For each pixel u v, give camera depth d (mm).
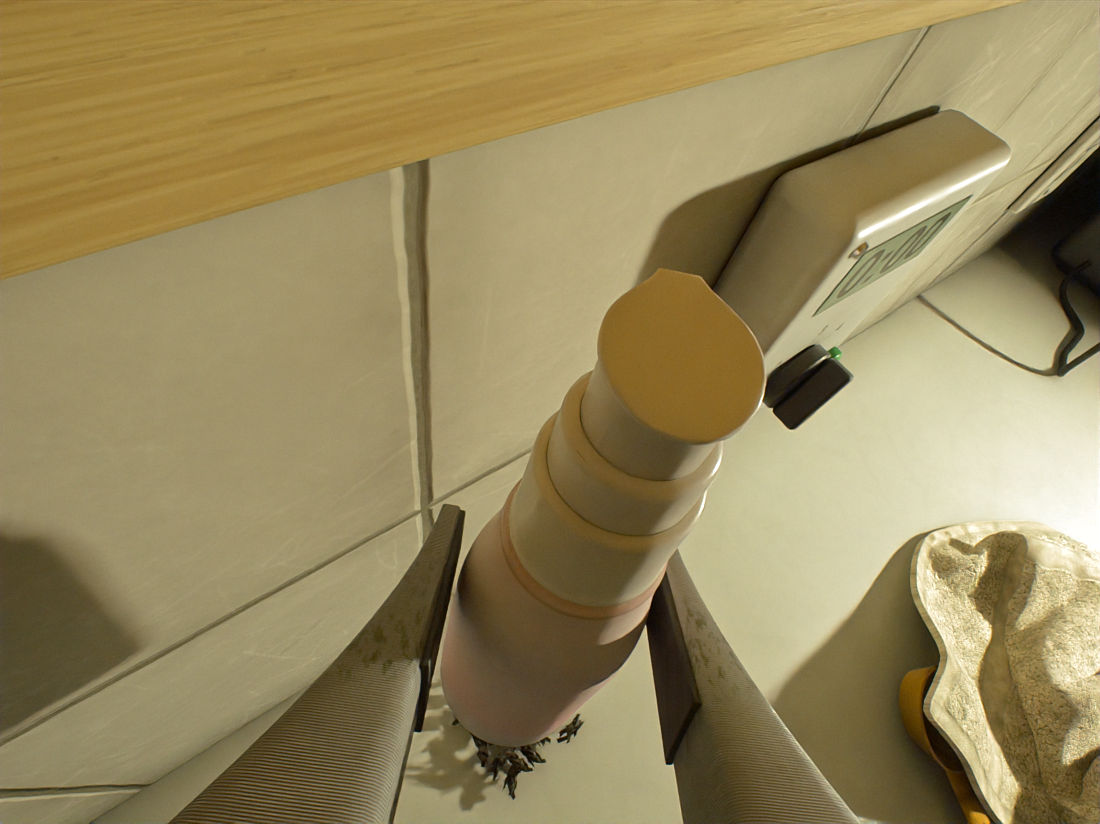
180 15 51
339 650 279
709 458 66
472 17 68
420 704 83
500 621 92
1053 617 357
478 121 80
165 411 95
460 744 294
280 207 79
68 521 101
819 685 337
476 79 75
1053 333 544
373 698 72
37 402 79
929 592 371
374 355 117
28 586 108
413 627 84
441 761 288
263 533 146
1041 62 227
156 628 151
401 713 72
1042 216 654
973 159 178
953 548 389
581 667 93
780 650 344
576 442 64
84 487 97
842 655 348
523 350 154
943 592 376
